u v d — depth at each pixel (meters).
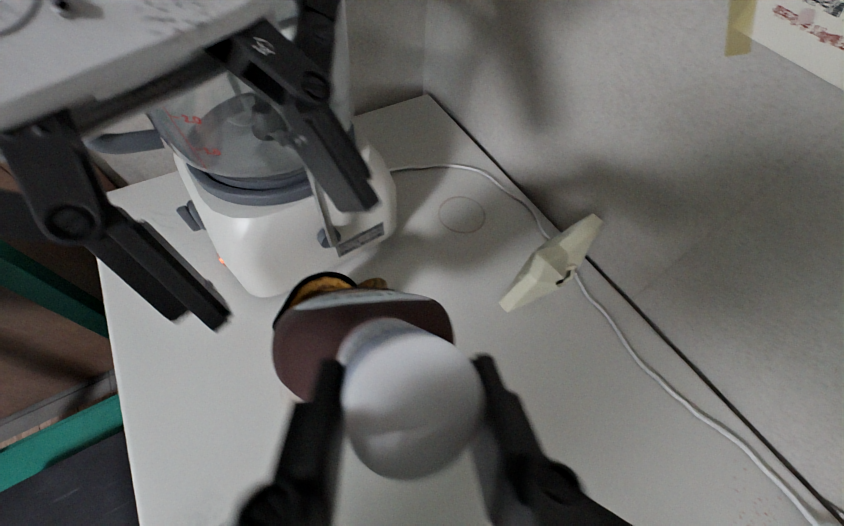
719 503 0.374
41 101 0.084
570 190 0.525
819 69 0.261
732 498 0.377
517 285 0.413
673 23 0.329
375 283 0.396
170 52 0.098
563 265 0.391
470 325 0.464
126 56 0.091
